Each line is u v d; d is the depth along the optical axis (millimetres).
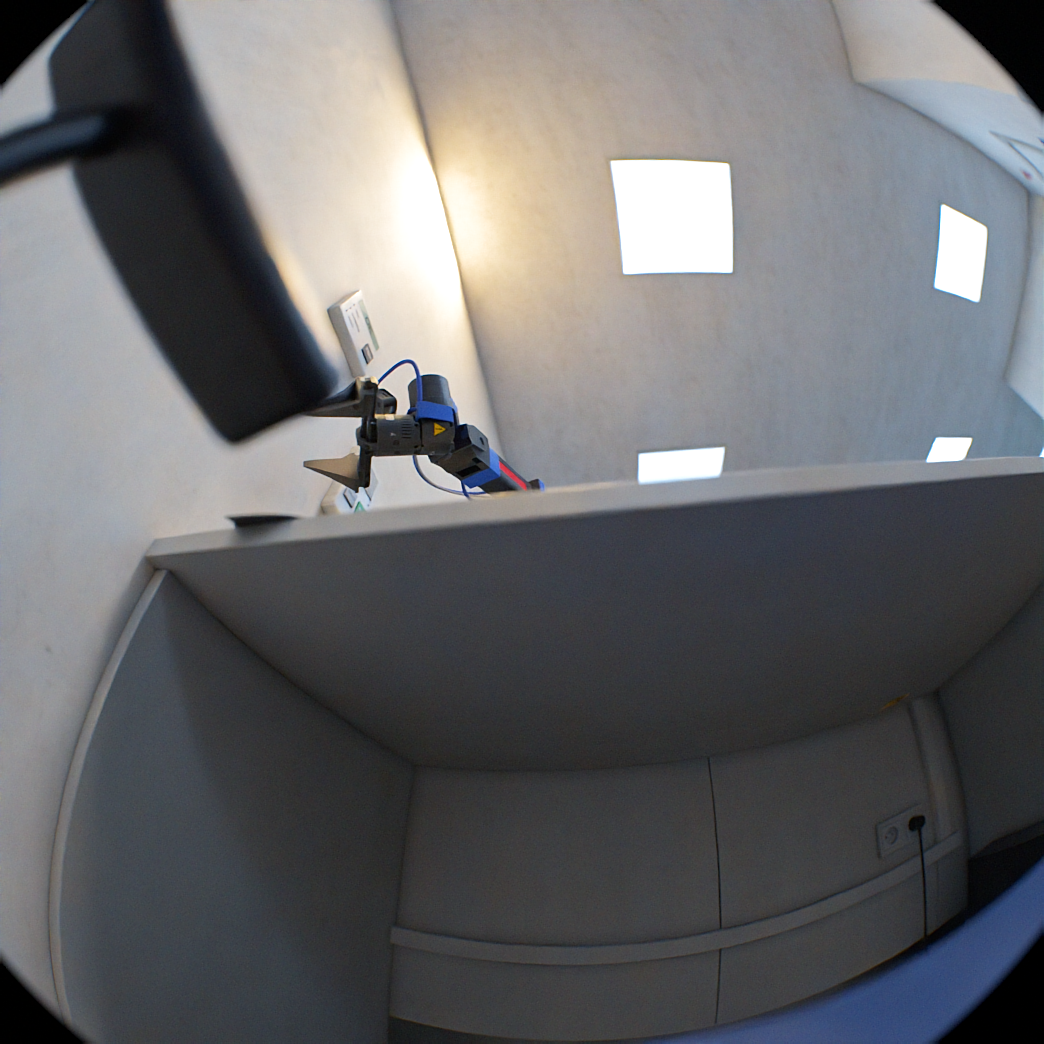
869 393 1913
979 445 1935
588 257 1653
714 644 345
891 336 1610
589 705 456
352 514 277
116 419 272
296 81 417
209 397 115
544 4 722
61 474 211
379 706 507
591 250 1627
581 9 729
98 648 235
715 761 690
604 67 962
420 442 536
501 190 1444
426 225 1270
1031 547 227
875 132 788
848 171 1032
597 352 2005
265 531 285
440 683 426
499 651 362
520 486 760
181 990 110
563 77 1021
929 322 1452
